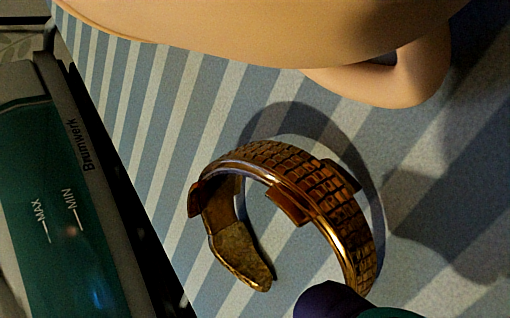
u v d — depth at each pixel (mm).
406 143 120
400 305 129
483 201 106
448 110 109
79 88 350
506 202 102
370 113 127
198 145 203
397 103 105
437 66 89
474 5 100
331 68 123
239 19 58
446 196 113
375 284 135
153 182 247
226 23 59
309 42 61
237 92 174
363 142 131
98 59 282
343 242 122
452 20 105
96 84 292
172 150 224
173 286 545
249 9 56
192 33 64
